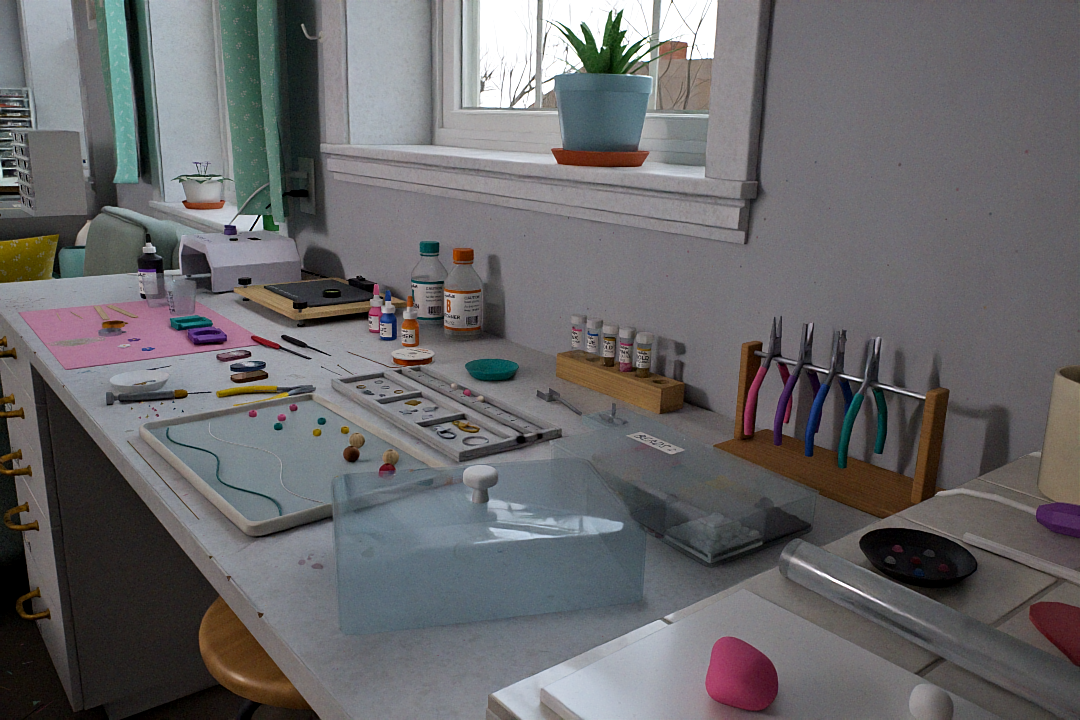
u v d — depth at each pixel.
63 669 1.598
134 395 1.035
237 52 1.772
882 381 0.882
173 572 1.622
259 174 1.841
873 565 0.547
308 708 0.931
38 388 1.420
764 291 0.980
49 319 1.418
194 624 1.670
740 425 0.935
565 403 1.057
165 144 2.666
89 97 3.263
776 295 0.968
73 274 2.615
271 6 1.684
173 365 1.190
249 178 1.840
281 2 1.839
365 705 0.519
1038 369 0.763
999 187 0.768
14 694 1.693
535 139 1.545
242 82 1.787
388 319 1.342
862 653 0.449
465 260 1.342
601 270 1.187
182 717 1.642
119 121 2.560
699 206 1.013
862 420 0.906
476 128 1.696
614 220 1.146
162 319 1.438
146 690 1.651
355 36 1.660
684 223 1.051
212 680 1.729
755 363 0.925
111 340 1.302
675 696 0.411
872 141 0.855
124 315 1.459
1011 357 0.780
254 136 1.818
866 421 0.902
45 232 2.968
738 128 0.956
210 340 1.286
